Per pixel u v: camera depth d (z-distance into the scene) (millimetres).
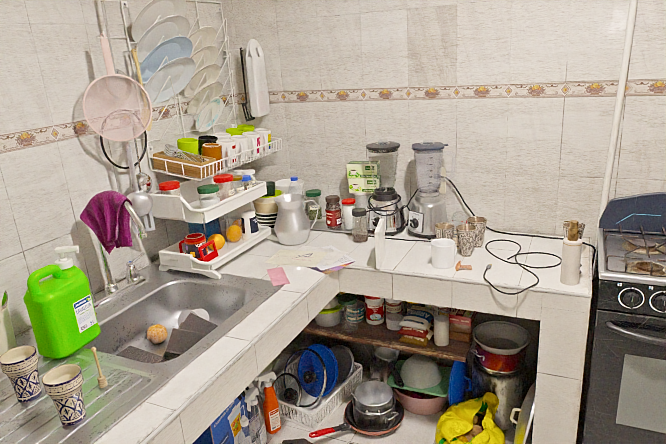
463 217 2236
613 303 1610
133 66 1903
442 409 2369
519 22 1910
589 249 1929
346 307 2614
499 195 2142
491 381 2166
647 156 1874
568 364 1691
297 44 2303
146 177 1891
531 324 2261
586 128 1929
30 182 1594
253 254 2102
